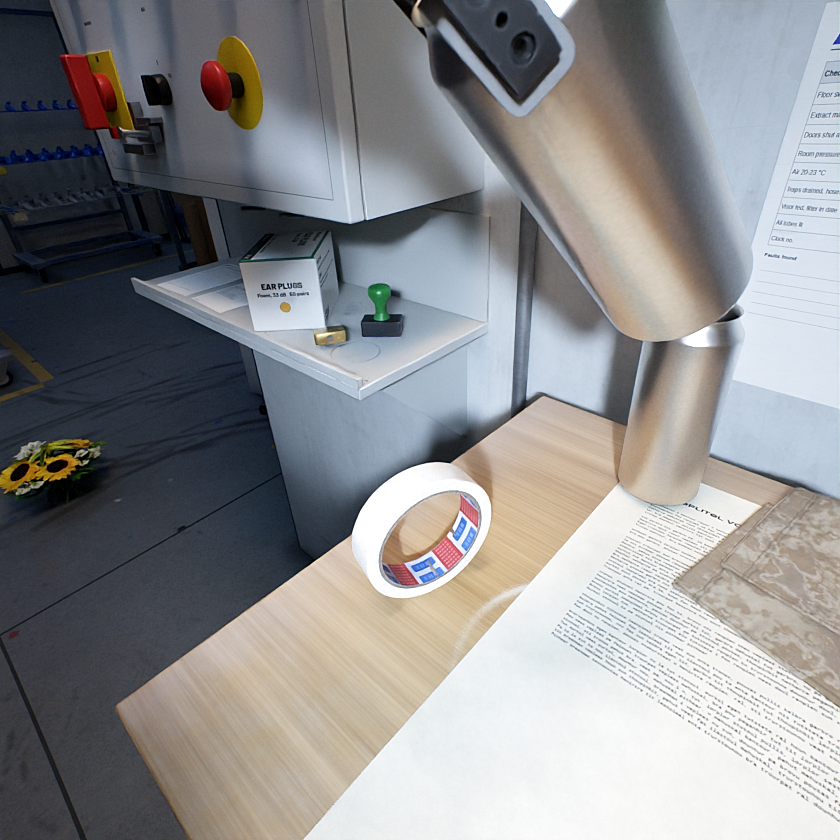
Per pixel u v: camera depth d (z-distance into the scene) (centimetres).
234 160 60.1
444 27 12.8
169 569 158.4
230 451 208.3
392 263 80.0
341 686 33.1
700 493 46.0
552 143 16.3
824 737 29.3
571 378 67.0
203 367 272.5
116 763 113.5
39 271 407.1
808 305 46.1
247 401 240.7
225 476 195.1
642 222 18.5
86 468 182.3
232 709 32.2
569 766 28.6
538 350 68.7
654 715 30.6
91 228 469.1
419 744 29.9
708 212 19.2
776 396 51.1
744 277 22.2
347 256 86.6
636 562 40.0
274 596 39.2
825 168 41.6
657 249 19.5
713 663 33.0
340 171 49.0
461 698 32.0
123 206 471.7
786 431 51.9
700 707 30.8
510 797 27.5
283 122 51.5
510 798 27.4
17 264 440.3
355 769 29.0
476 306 72.2
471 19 12.2
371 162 50.5
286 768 29.3
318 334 66.7
